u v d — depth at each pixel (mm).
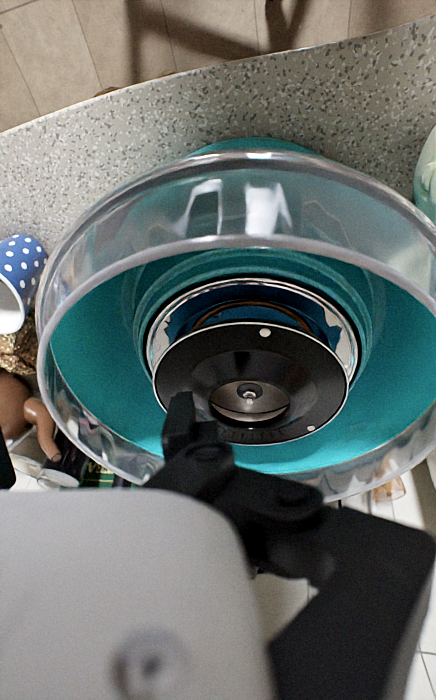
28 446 584
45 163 249
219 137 230
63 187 265
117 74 853
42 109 929
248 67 192
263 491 64
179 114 219
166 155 243
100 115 221
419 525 478
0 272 243
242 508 61
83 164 250
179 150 240
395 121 204
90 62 831
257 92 204
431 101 192
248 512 60
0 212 283
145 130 229
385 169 231
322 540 50
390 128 208
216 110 216
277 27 745
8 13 771
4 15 774
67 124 226
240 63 191
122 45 798
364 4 701
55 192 269
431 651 362
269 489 65
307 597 442
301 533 55
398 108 198
